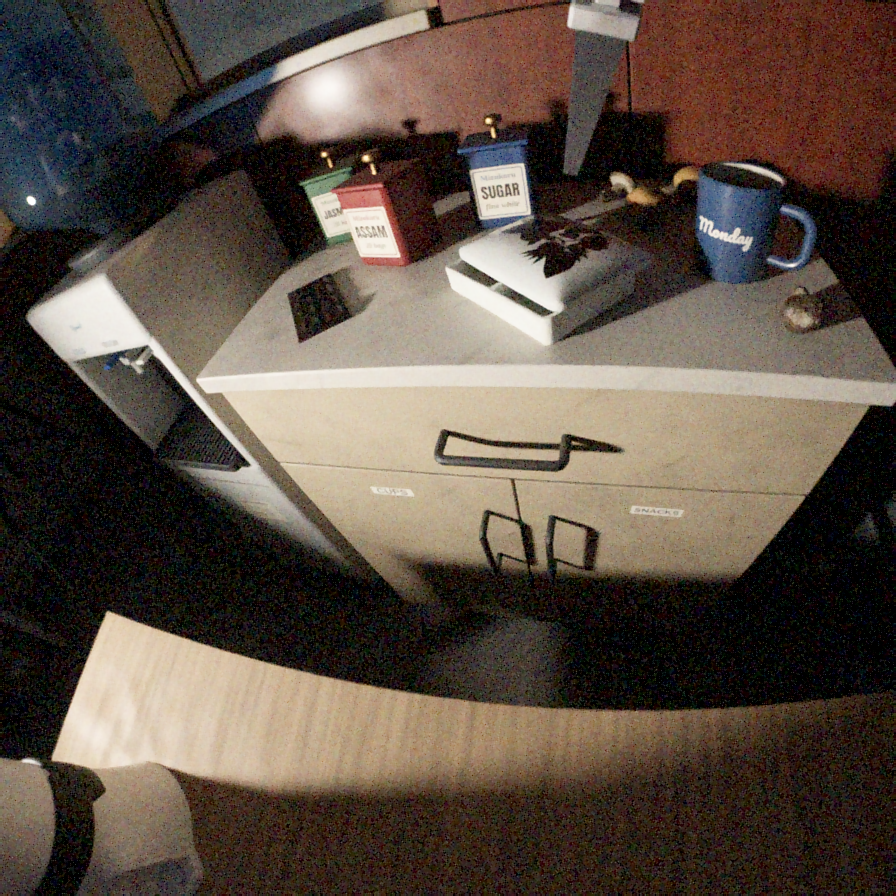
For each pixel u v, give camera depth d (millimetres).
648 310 329
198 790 315
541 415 373
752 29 324
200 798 309
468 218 521
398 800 291
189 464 694
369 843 271
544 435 394
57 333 493
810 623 782
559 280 305
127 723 368
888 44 270
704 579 566
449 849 259
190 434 769
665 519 460
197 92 674
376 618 1073
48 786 205
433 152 576
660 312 324
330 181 492
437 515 582
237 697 372
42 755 946
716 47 357
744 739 256
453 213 544
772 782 229
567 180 567
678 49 375
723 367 274
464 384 351
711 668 801
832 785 210
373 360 368
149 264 440
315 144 592
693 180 410
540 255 327
